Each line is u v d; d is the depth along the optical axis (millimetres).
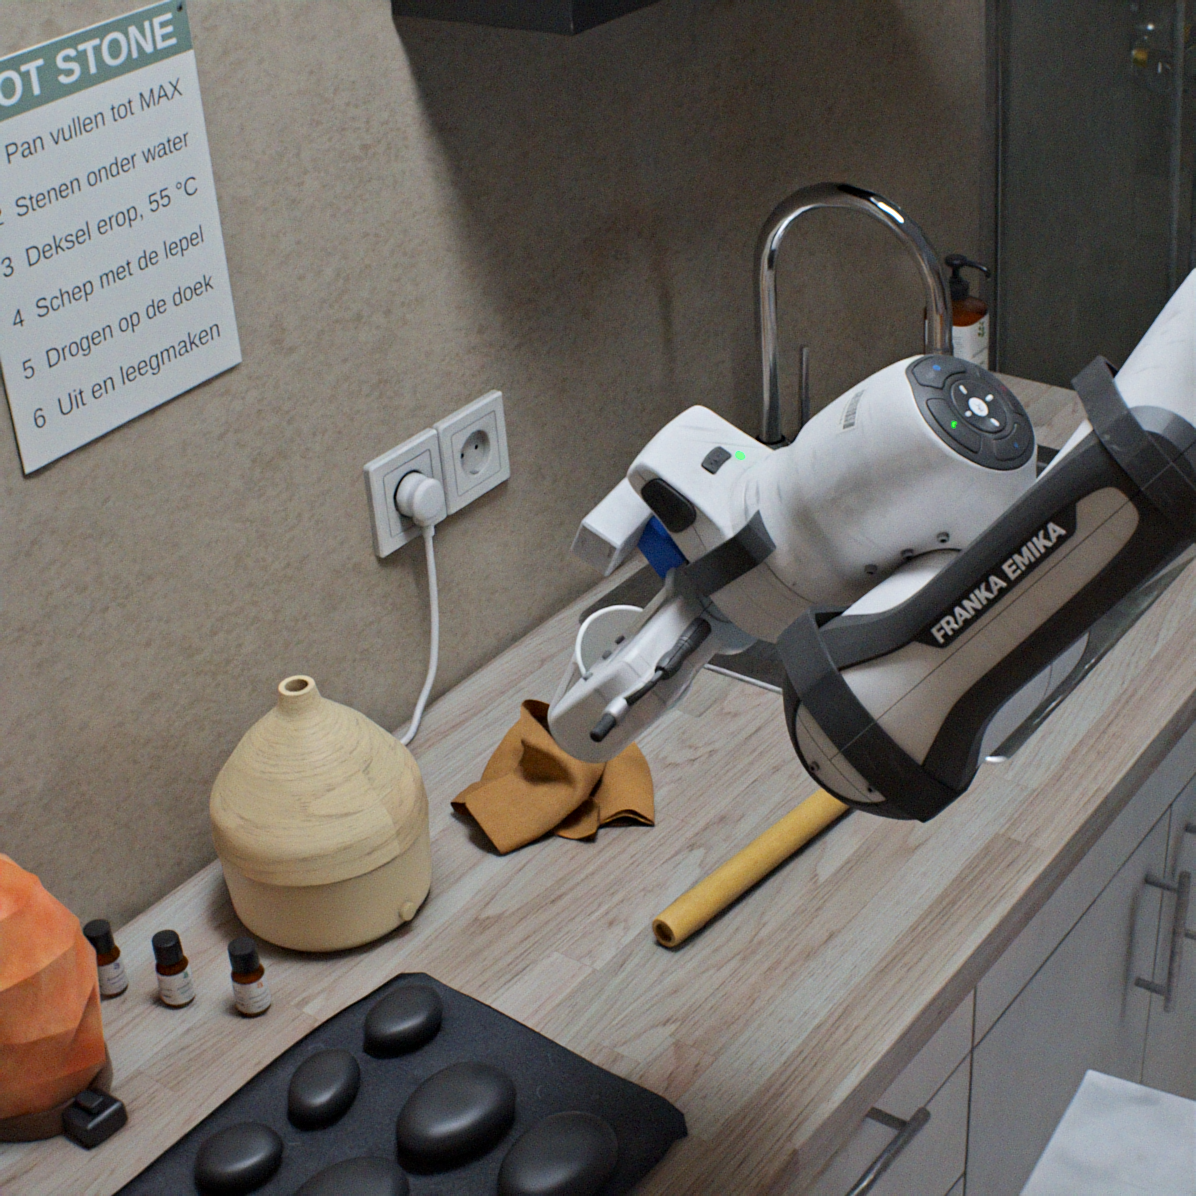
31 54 1281
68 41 1302
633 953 1482
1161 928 1970
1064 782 1619
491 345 1749
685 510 1033
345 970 1488
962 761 899
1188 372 802
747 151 1987
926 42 2217
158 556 1499
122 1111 1354
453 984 1467
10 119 1282
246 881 1476
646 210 1878
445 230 1661
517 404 1799
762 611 1031
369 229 1589
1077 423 2171
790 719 933
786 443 1994
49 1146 1346
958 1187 1693
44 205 1324
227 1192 1283
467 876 1576
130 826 1547
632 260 1881
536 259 1767
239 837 1460
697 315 1991
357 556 1680
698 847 1585
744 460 1057
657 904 1529
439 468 1722
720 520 1024
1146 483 800
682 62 1862
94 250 1369
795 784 1647
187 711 1566
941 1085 1594
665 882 1551
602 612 1172
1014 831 1570
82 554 1438
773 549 1002
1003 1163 1773
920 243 1779
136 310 1414
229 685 1597
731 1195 1269
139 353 1428
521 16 1463
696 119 1904
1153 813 1846
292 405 1572
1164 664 1754
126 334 1413
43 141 1309
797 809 1572
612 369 1901
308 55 1485
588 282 1836
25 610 1408
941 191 2332
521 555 1862
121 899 1559
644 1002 1435
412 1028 1381
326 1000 1461
